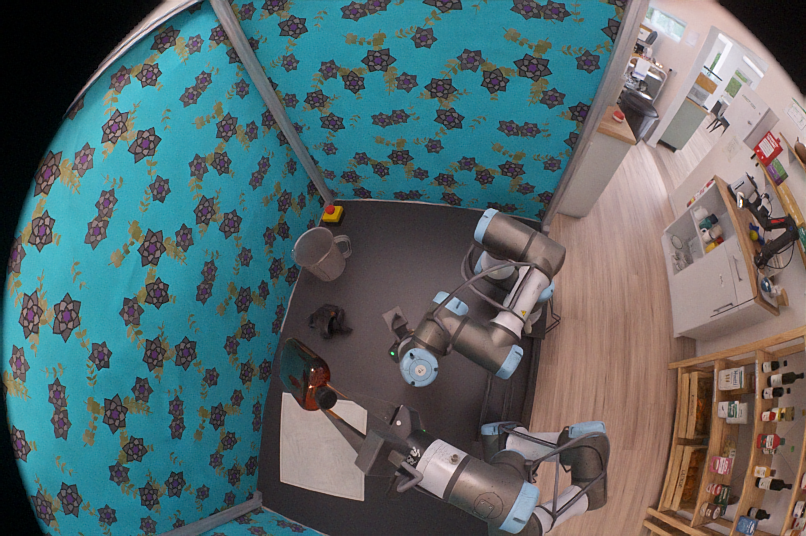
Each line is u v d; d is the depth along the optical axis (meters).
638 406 1.505
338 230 0.995
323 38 0.311
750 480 0.584
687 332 1.400
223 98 0.325
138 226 0.271
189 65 0.158
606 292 1.670
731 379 0.911
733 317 0.967
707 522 0.858
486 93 0.481
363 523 0.776
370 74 0.444
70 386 0.137
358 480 0.807
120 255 0.246
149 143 0.202
